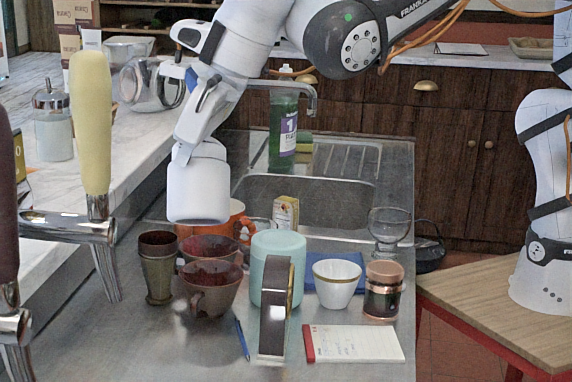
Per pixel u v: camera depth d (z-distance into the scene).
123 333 1.256
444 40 3.747
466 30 3.706
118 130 1.602
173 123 1.656
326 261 1.359
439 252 3.545
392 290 1.272
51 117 1.400
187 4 3.659
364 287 1.390
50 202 1.221
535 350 1.327
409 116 3.517
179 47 1.068
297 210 1.533
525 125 1.390
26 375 0.521
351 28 0.954
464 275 1.590
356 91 3.520
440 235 3.732
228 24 0.998
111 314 1.313
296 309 1.335
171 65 1.061
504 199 3.595
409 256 1.539
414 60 3.392
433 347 2.986
